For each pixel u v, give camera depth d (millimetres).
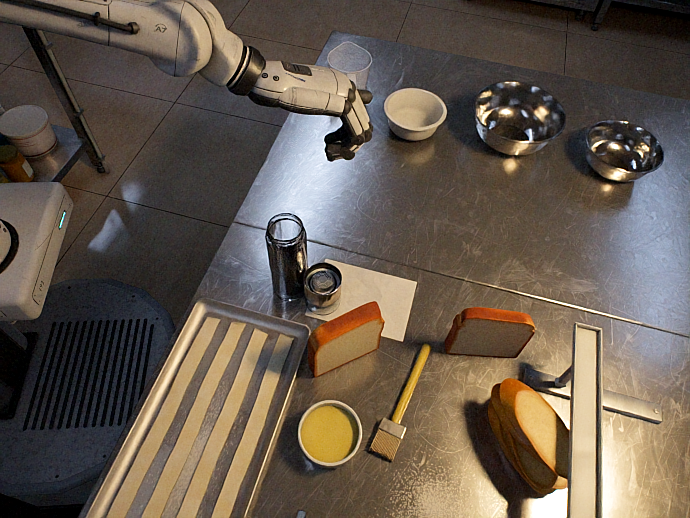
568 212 1080
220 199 2170
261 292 946
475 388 857
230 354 868
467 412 833
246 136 2389
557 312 944
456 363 881
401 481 771
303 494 756
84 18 586
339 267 983
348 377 860
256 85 681
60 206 1079
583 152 1184
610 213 1083
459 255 1008
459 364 880
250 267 976
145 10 606
